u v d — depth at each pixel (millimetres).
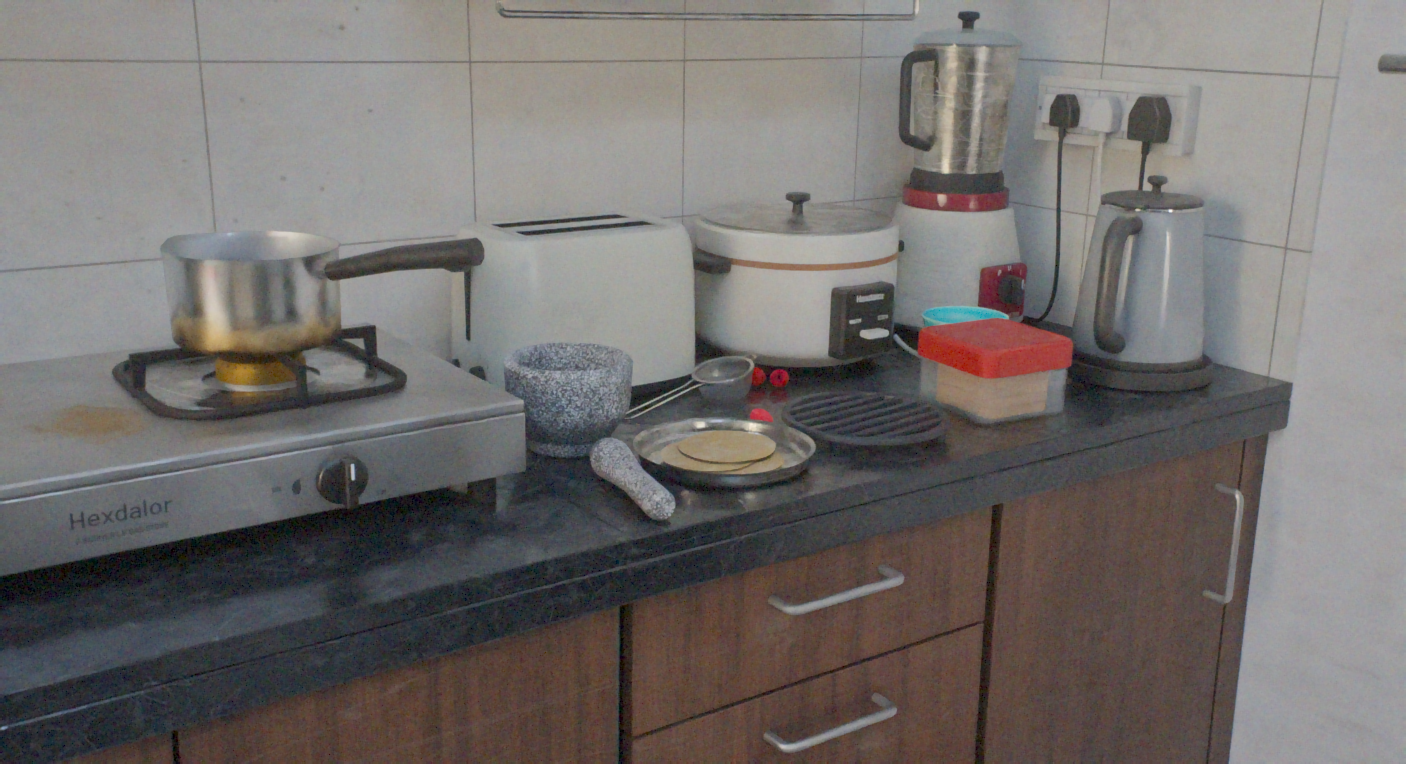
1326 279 1703
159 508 1096
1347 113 1656
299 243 1340
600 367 1472
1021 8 2008
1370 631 1725
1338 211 1680
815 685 1418
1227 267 1799
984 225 1889
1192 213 1679
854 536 1369
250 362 1268
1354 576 1731
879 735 1492
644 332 1603
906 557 1454
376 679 1123
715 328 1742
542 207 1759
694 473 1331
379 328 1504
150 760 1032
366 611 1079
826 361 1720
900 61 2047
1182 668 1799
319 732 1105
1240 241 1779
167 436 1141
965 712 1567
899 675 1489
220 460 1115
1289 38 1693
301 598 1085
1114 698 1728
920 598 1481
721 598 1317
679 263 1617
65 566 1137
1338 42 1646
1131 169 1895
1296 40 1686
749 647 1353
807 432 1463
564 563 1176
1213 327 1827
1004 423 1561
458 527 1229
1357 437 1701
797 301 1684
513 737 1214
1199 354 1726
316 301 1250
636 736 1303
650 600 1268
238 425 1172
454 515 1256
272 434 1151
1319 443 1741
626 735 1304
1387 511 1685
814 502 1329
